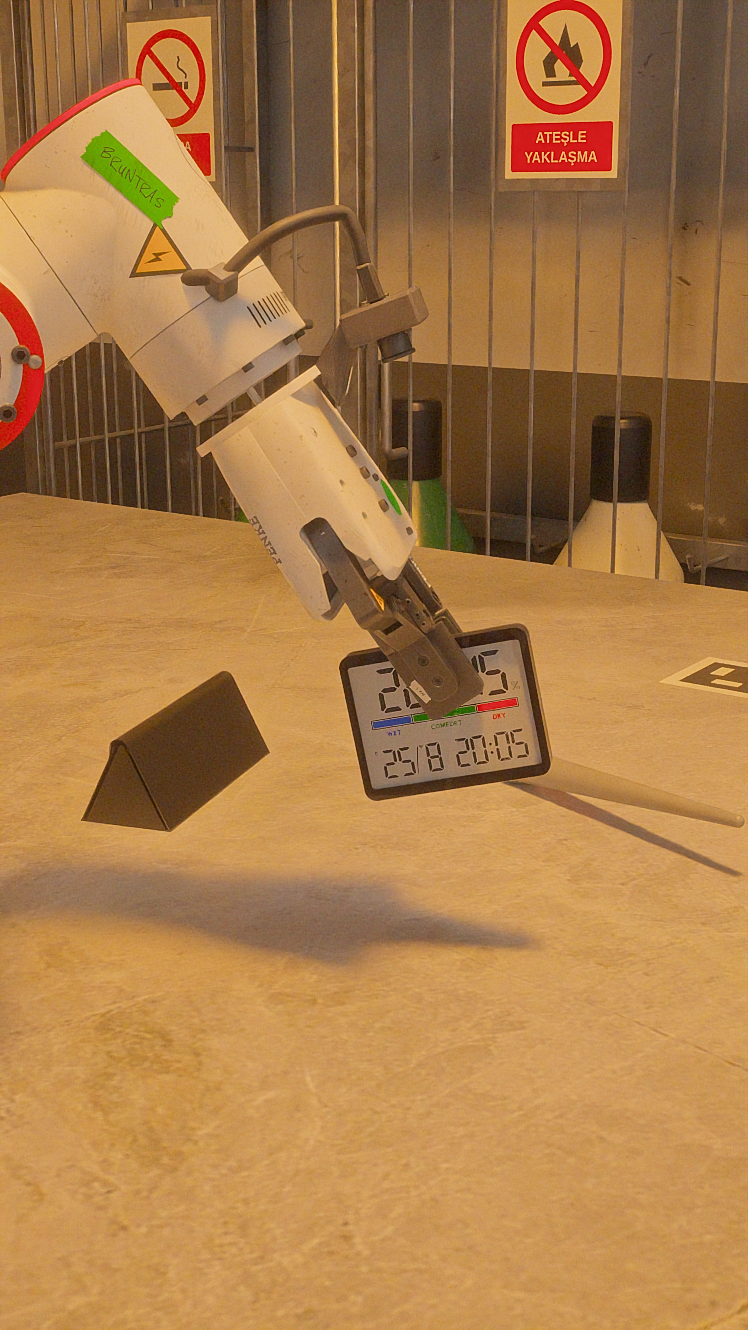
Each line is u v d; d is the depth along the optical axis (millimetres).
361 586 775
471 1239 634
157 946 882
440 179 2755
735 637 1477
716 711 1270
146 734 1054
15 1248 630
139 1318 590
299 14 2835
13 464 3483
